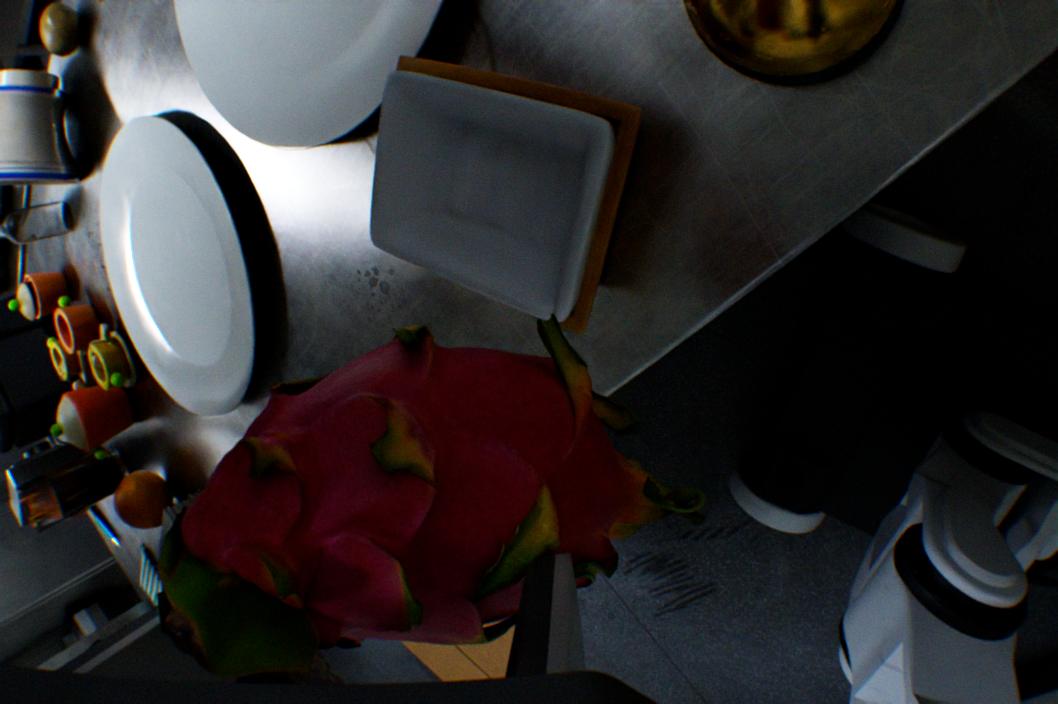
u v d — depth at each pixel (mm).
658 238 268
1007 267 883
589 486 137
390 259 356
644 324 285
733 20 186
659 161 257
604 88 258
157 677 92
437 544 112
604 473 143
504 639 1855
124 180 488
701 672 1496
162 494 633
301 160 370
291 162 376
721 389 1231
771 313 1129
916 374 868
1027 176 824
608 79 256
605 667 1674
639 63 247
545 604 93
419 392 122
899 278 805
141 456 691
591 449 141
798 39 180
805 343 1010
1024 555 700
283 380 456
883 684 456
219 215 417
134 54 442
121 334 610
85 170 551
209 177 403
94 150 528
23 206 699
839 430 939
